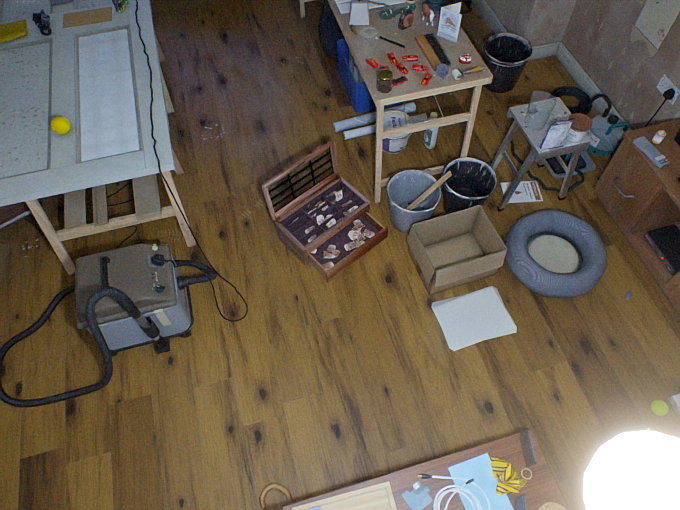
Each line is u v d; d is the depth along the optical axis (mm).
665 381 2409
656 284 2677
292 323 2574
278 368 2453
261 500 2133
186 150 3187
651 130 2590
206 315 2600
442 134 3245
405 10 2669
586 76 3383
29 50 2456
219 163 3130
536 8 3290
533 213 2740
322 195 2817
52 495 2170
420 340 2523
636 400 2363
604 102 3274
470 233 2846
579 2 3305
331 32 3438
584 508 2132
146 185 2705
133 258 2255
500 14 3667
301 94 3444
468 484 1606
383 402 2366
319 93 3448
